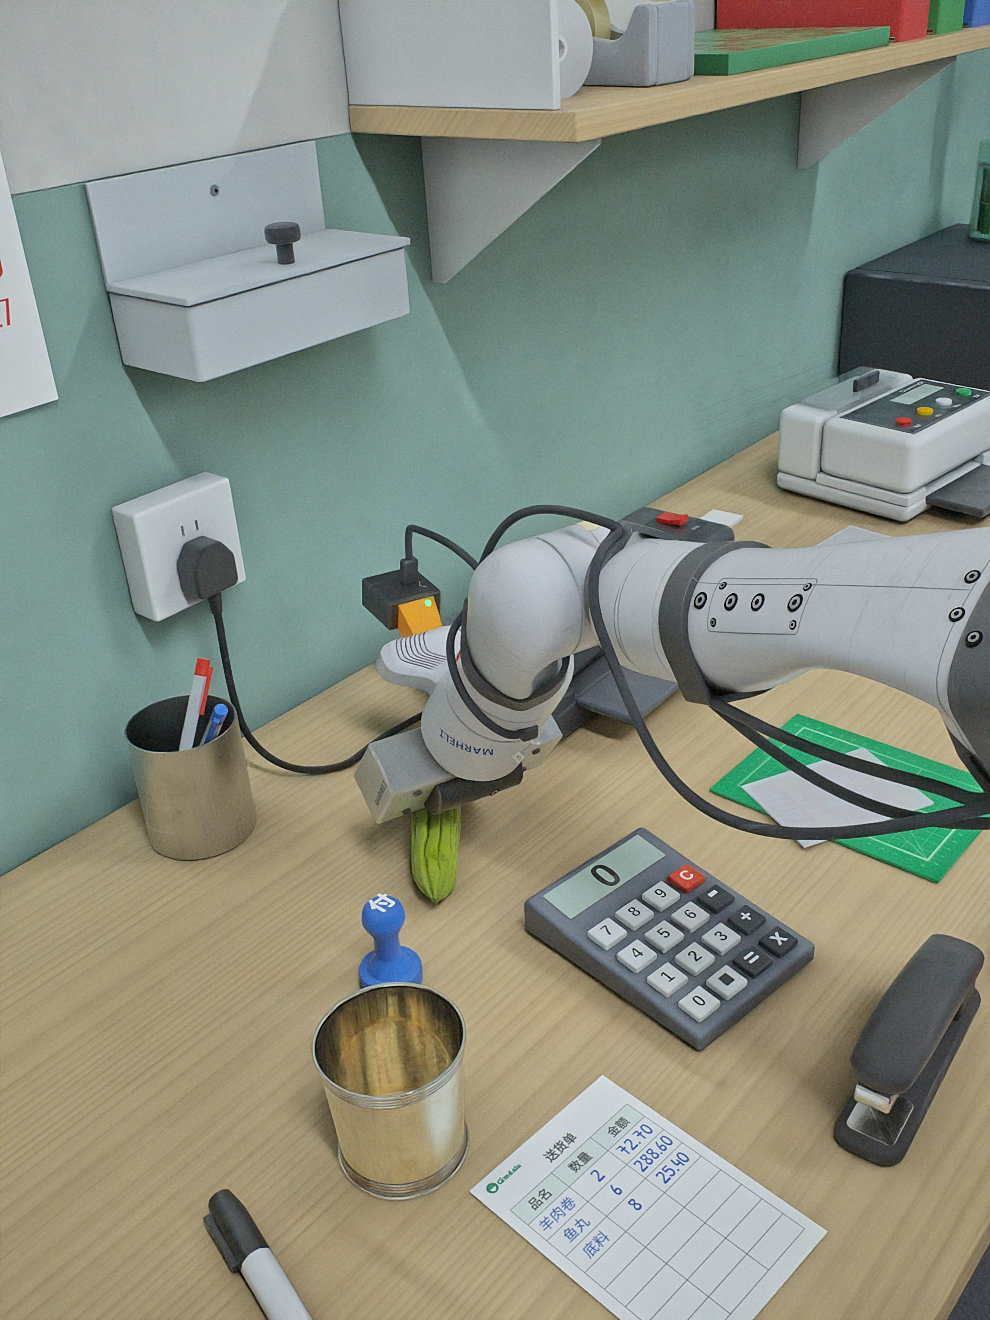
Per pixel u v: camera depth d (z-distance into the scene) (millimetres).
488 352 1171
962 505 1335
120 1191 671
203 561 911
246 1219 634
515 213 1000
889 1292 596
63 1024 781
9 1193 674
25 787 914
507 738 768
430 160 1035
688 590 572
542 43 834
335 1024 671
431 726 818
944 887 844
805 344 1645
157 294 812
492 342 1172
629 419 1380
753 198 1450
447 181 1032
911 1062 643
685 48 959
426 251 1074
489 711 764
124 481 907
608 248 1267
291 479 1028
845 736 1003
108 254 842
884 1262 610
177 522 914
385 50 922
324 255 887
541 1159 672
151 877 904
